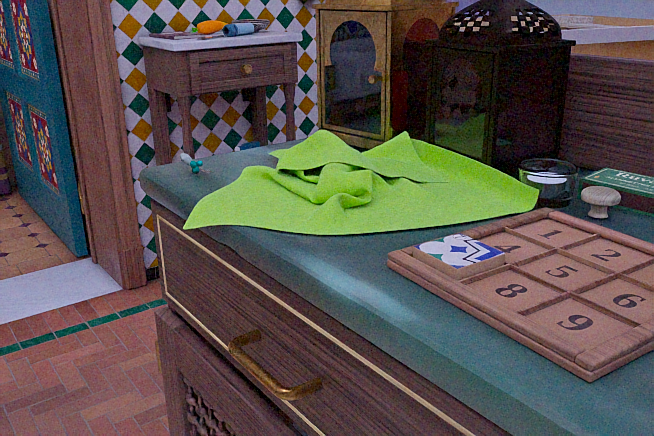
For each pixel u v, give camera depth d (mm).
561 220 569
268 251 551
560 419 333
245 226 594
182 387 845
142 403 1629
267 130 2364
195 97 2204
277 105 2413
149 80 2057
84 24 1923
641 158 693
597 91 717
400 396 446
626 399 345
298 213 617
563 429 330
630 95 687
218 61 1923
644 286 450
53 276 2341
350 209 624
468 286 457
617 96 699
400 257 492
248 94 2325
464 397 386
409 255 500
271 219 603
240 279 619
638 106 683
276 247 548
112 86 2002
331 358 512
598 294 443
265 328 598
